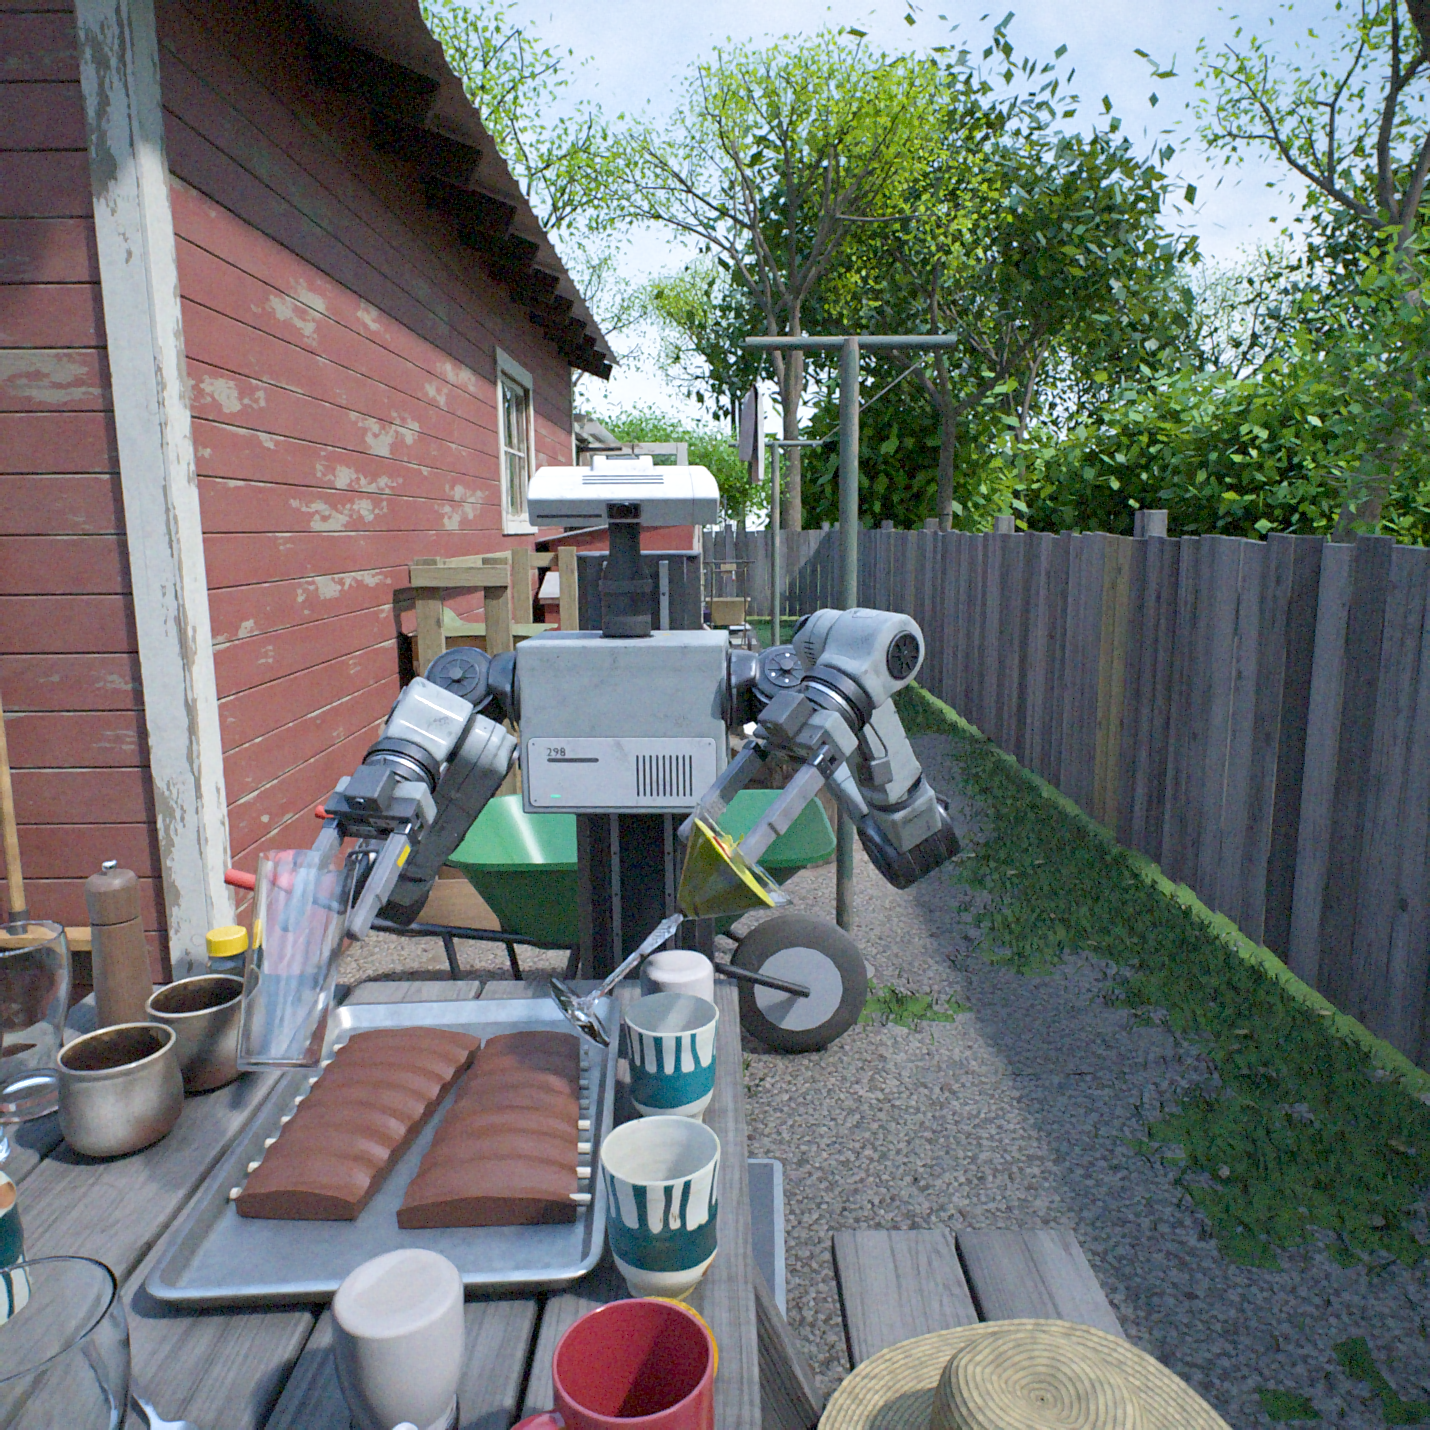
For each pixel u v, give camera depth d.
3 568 2.245
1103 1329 1.108
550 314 6.035
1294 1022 2.687
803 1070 2.505
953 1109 2.330
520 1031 1.029
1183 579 3.543
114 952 1.064
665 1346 0.572
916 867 1.136
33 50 2.077
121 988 1.070
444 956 3.191
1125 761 4.065
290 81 2.886
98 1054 0.911
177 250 2.263
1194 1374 1.597
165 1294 0.685
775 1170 1.705
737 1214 0.795
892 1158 2.154
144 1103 0.863
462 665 1.293
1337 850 2.684
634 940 1.515
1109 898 3.628
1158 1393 0.996
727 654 1.306
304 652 2.940
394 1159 0.849
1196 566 3.447
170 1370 0.652
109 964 1.064
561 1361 0.541
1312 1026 2.700
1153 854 3.812
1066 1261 1.210
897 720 1.053
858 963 2.539
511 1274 0.700
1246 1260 1.843
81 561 2.244
